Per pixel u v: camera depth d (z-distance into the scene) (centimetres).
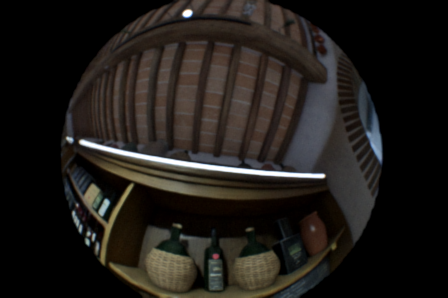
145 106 89.9
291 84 80.7
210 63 72.8
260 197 40.4
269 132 109.7
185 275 13.8
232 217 59.1
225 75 81.0
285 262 19.7
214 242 35.5
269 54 57.1
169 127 100.8
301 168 98.1
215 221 54.9
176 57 60.3
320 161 70.0
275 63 68.9
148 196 45.6
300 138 103.9
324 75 38.5
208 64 69.0
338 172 44.7
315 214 38.2
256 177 46.8
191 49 60.9
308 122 88.4
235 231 50.2
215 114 103.1
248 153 130.1
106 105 71.0
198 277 21.4
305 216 44.4
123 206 23.3
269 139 113.1
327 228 33.9
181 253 22.6
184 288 8.8
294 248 24.8
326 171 60.2
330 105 49.8
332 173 52.1
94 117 67.2
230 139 119.3
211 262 24.6
